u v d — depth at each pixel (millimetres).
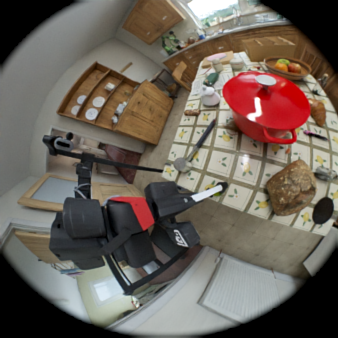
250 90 103
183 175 368
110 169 2623
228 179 246
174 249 731
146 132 1457
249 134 182
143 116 1323
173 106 1703
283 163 113
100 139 1277
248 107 119
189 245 79
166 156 1503
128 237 53
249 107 117
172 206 113
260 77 56
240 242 415
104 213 58
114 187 1517
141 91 1121
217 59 220
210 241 653
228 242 508
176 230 100
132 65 1020
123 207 69
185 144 398
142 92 1140
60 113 510
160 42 584
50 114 440
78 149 3583
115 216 63
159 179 1494
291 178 63
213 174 287
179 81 477
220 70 283
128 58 851
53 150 229
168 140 1557
